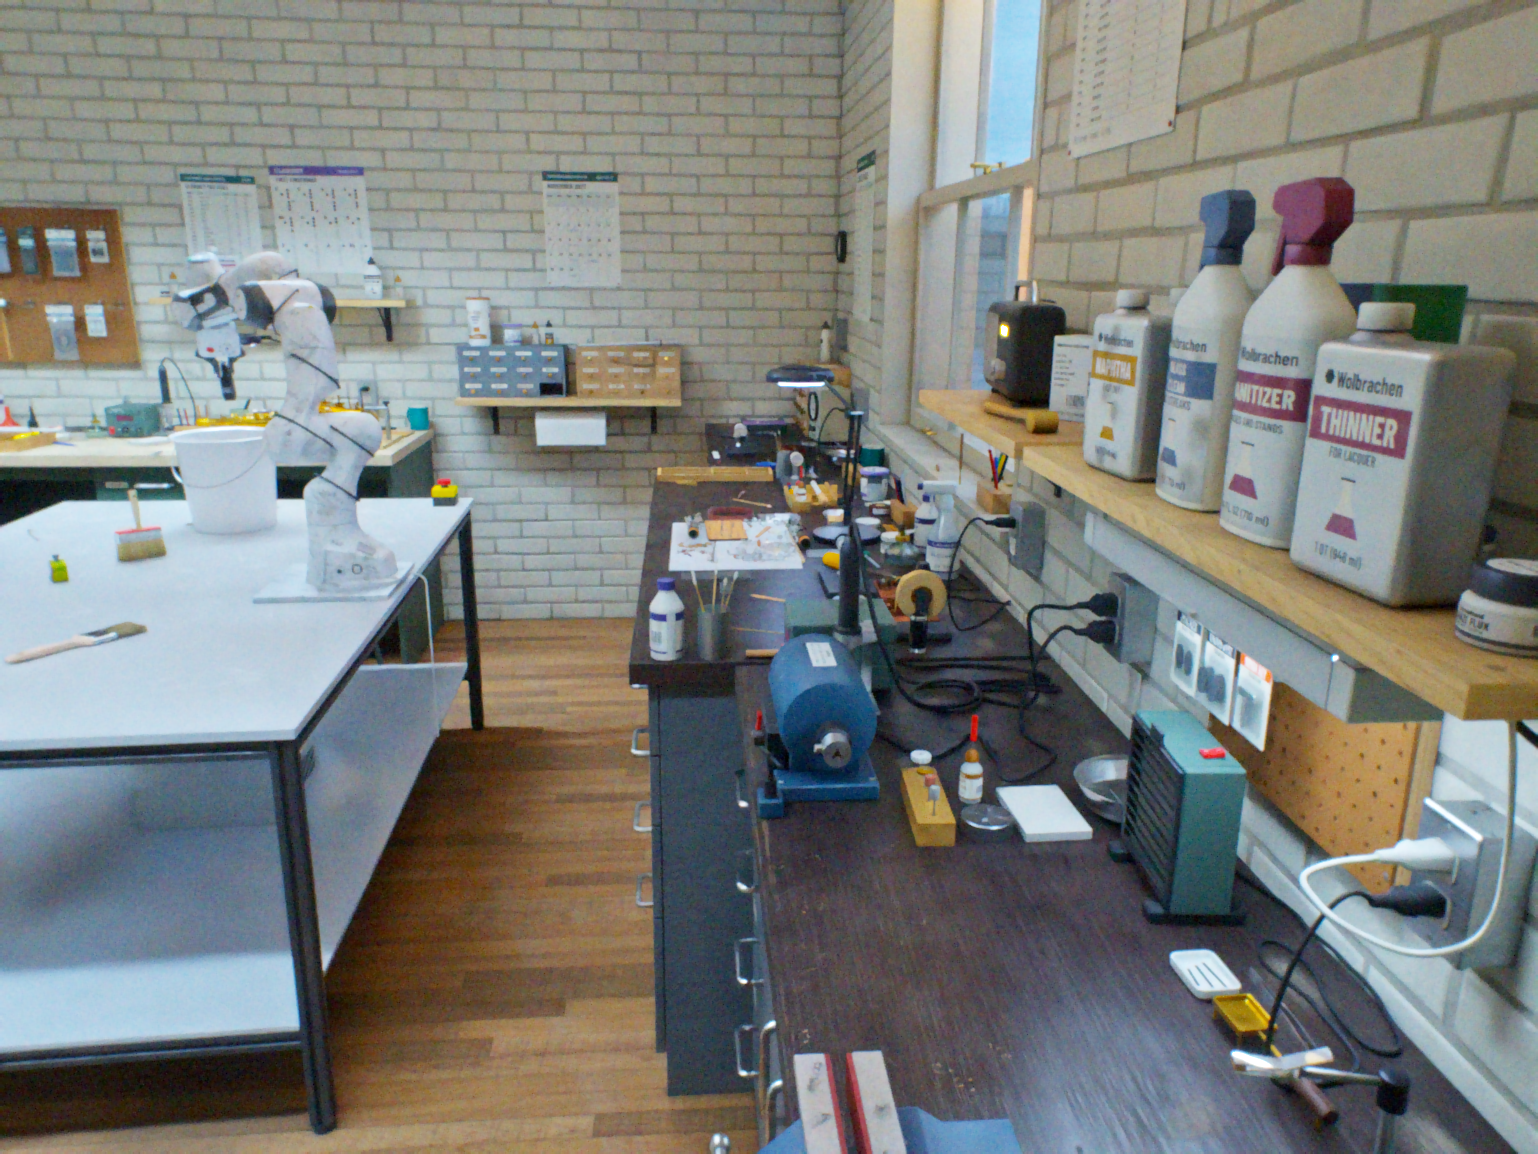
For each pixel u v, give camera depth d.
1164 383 1.126
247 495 3.158
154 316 4.583
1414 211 1.006
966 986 1.065
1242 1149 0.876
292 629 2.355
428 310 4.654
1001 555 2.316
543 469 4.865
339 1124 2.099
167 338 4.610
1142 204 1.588
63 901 2.396
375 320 4.650
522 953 2.610
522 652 4.614
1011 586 2.245
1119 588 1.560
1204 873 1.147
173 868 2.523
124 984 2.124
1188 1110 0.914
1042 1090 0.933
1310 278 0.853
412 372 4.716
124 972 2.159
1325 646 0.792
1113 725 1.671
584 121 4.508
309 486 2.589
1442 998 0.982
